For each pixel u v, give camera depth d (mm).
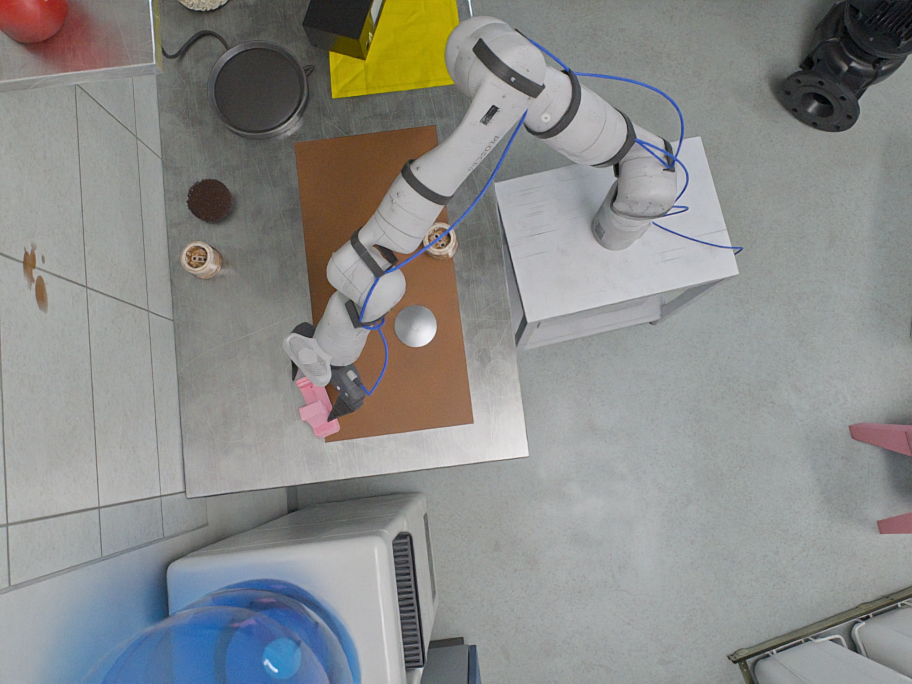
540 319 1483
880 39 1966
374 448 1315
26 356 886
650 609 2044
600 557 2063
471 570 2062
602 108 1017
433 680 1678
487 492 2089
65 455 944
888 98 2224
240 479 1310
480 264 1355
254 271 1358
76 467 967
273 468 1312
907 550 2057
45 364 924
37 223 945
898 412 2105
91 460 1006
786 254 2167
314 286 1348
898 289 2150
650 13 2266
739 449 2097
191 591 1112
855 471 2086
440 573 2062
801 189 2191
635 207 1217
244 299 1351
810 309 2145
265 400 1328
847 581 2048
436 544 2072
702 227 1503
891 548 2058
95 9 749
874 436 1999
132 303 1192
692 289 1710
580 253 1499
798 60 2242
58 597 896
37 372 905
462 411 1317
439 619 2046
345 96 1397
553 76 979
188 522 1309
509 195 1516
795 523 2069
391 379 1325
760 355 2130
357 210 1365
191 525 1321
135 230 1237
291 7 1423
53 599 885
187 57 1412
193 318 1348
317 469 1311
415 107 1395
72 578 931
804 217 2180
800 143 2209
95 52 743
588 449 2101
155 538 1171
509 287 2011
